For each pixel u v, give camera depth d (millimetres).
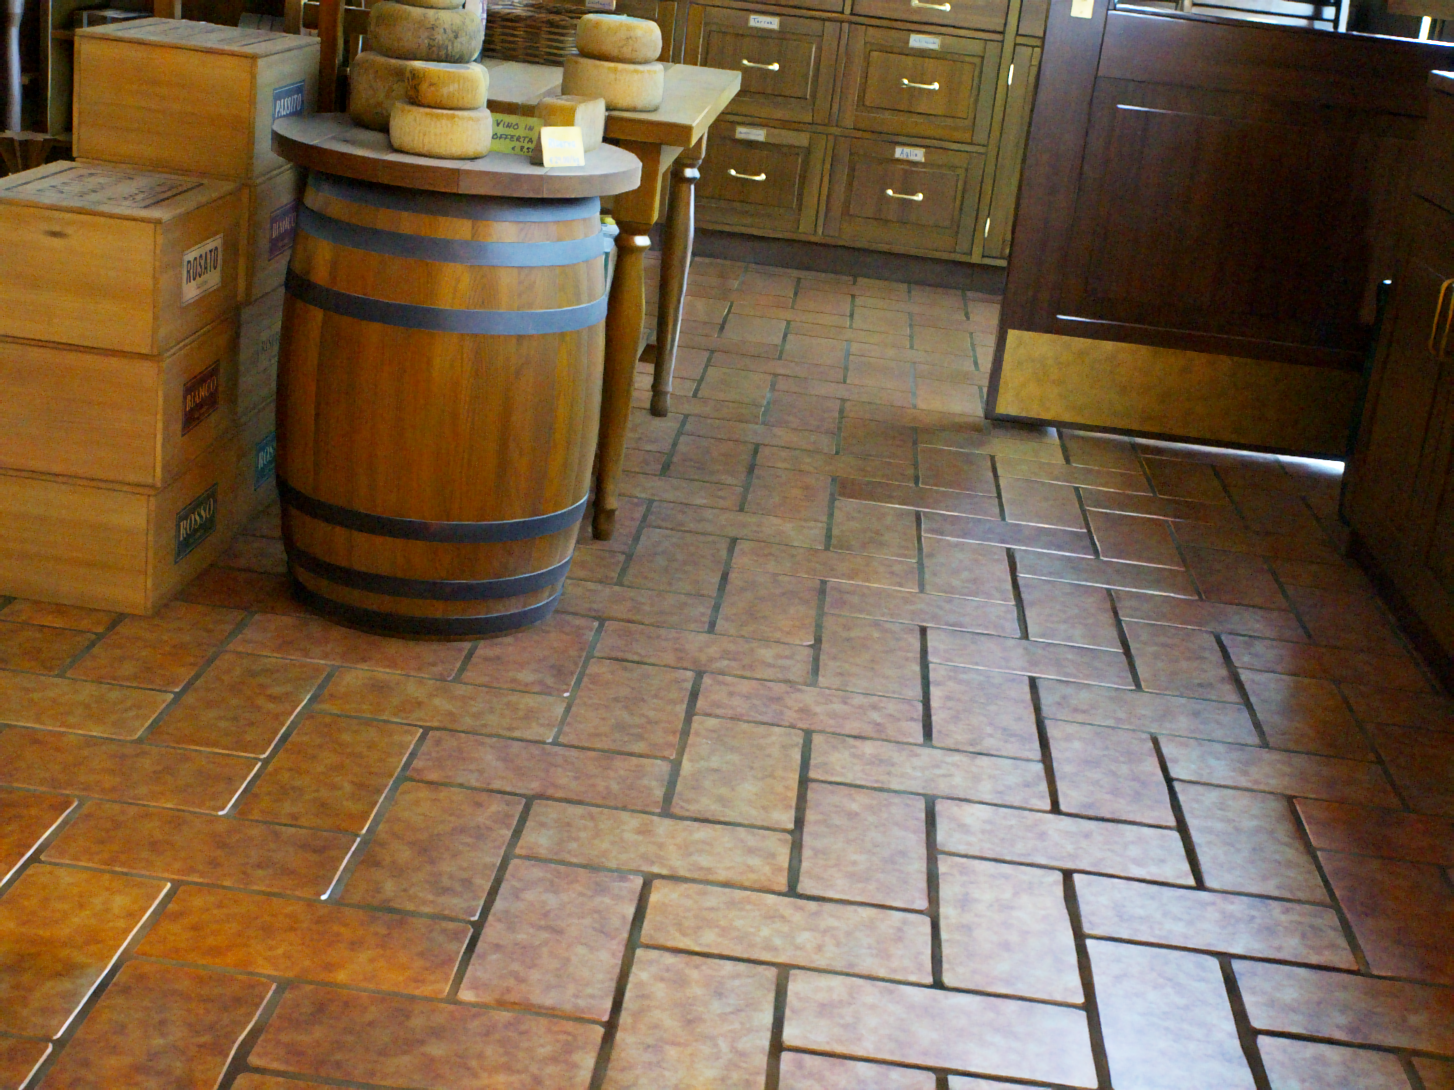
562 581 2927
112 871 2092
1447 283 3123
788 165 5751
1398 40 4083
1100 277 4248
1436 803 2663
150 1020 1838
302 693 2575
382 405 2655
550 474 2767
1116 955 2166
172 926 1998
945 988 2062
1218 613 3312
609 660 2805
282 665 2654
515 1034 1886
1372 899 2368
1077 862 2371
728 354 4713
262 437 3185
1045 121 4152
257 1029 1848
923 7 5594
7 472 2716
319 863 2155
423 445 2666
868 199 5763
